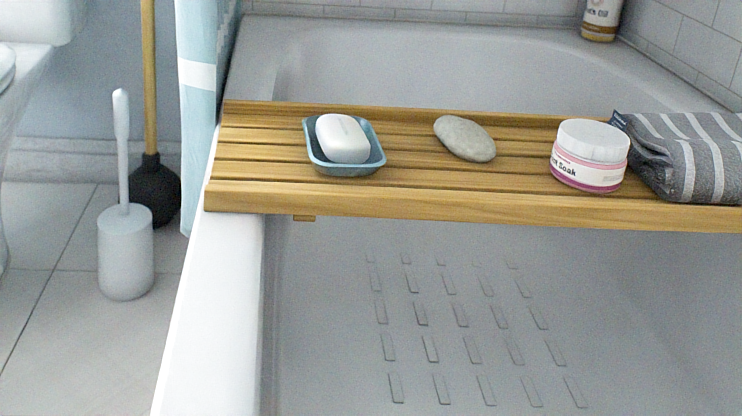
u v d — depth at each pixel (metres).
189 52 0.805
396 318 0.965
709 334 0.848
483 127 0.834
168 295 1.122
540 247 1.145
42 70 1.079
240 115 0.822
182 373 0.450
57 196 1.388
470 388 0.855
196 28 0.788
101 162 1.419
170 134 1.415
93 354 0.991
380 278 1.045
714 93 1.008
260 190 0.628
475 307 0.998
